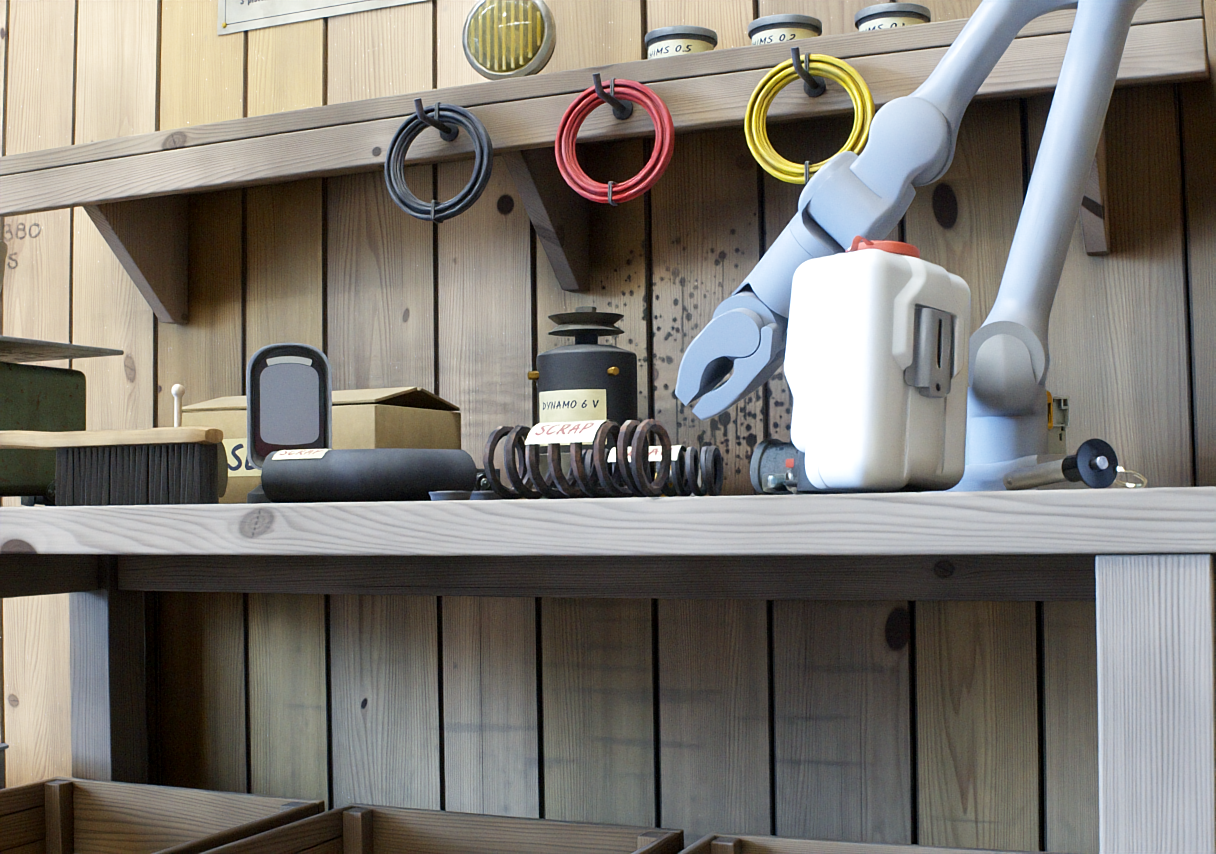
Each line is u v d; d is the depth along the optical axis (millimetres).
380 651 1865
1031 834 1551
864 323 1062
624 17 1763
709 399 1370
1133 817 896
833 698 1639
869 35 1416
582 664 1756
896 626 1615
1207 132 1504
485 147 1537
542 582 1691
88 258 2071
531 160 1631
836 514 971
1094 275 1546
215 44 1999
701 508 1008
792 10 1683
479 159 1539
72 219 2090
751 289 1346
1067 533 914
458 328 1835
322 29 1931
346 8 1915
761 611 1675
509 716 1791
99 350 1590
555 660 1770
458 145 1586
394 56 1887
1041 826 1550
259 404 1423
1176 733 888
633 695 1730
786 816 1655
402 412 1562
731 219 1704
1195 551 885
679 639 1711
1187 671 887
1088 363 1545
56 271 2095
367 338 1888
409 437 1574
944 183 1611
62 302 2089
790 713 1657
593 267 1768
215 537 1163
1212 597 883
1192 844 882
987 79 1371
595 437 1132
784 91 1448
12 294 2127
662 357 1731
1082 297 1550
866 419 1052
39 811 1745
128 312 2039
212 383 1979
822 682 1644
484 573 1720
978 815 1574
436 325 1852
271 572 1835
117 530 1201
